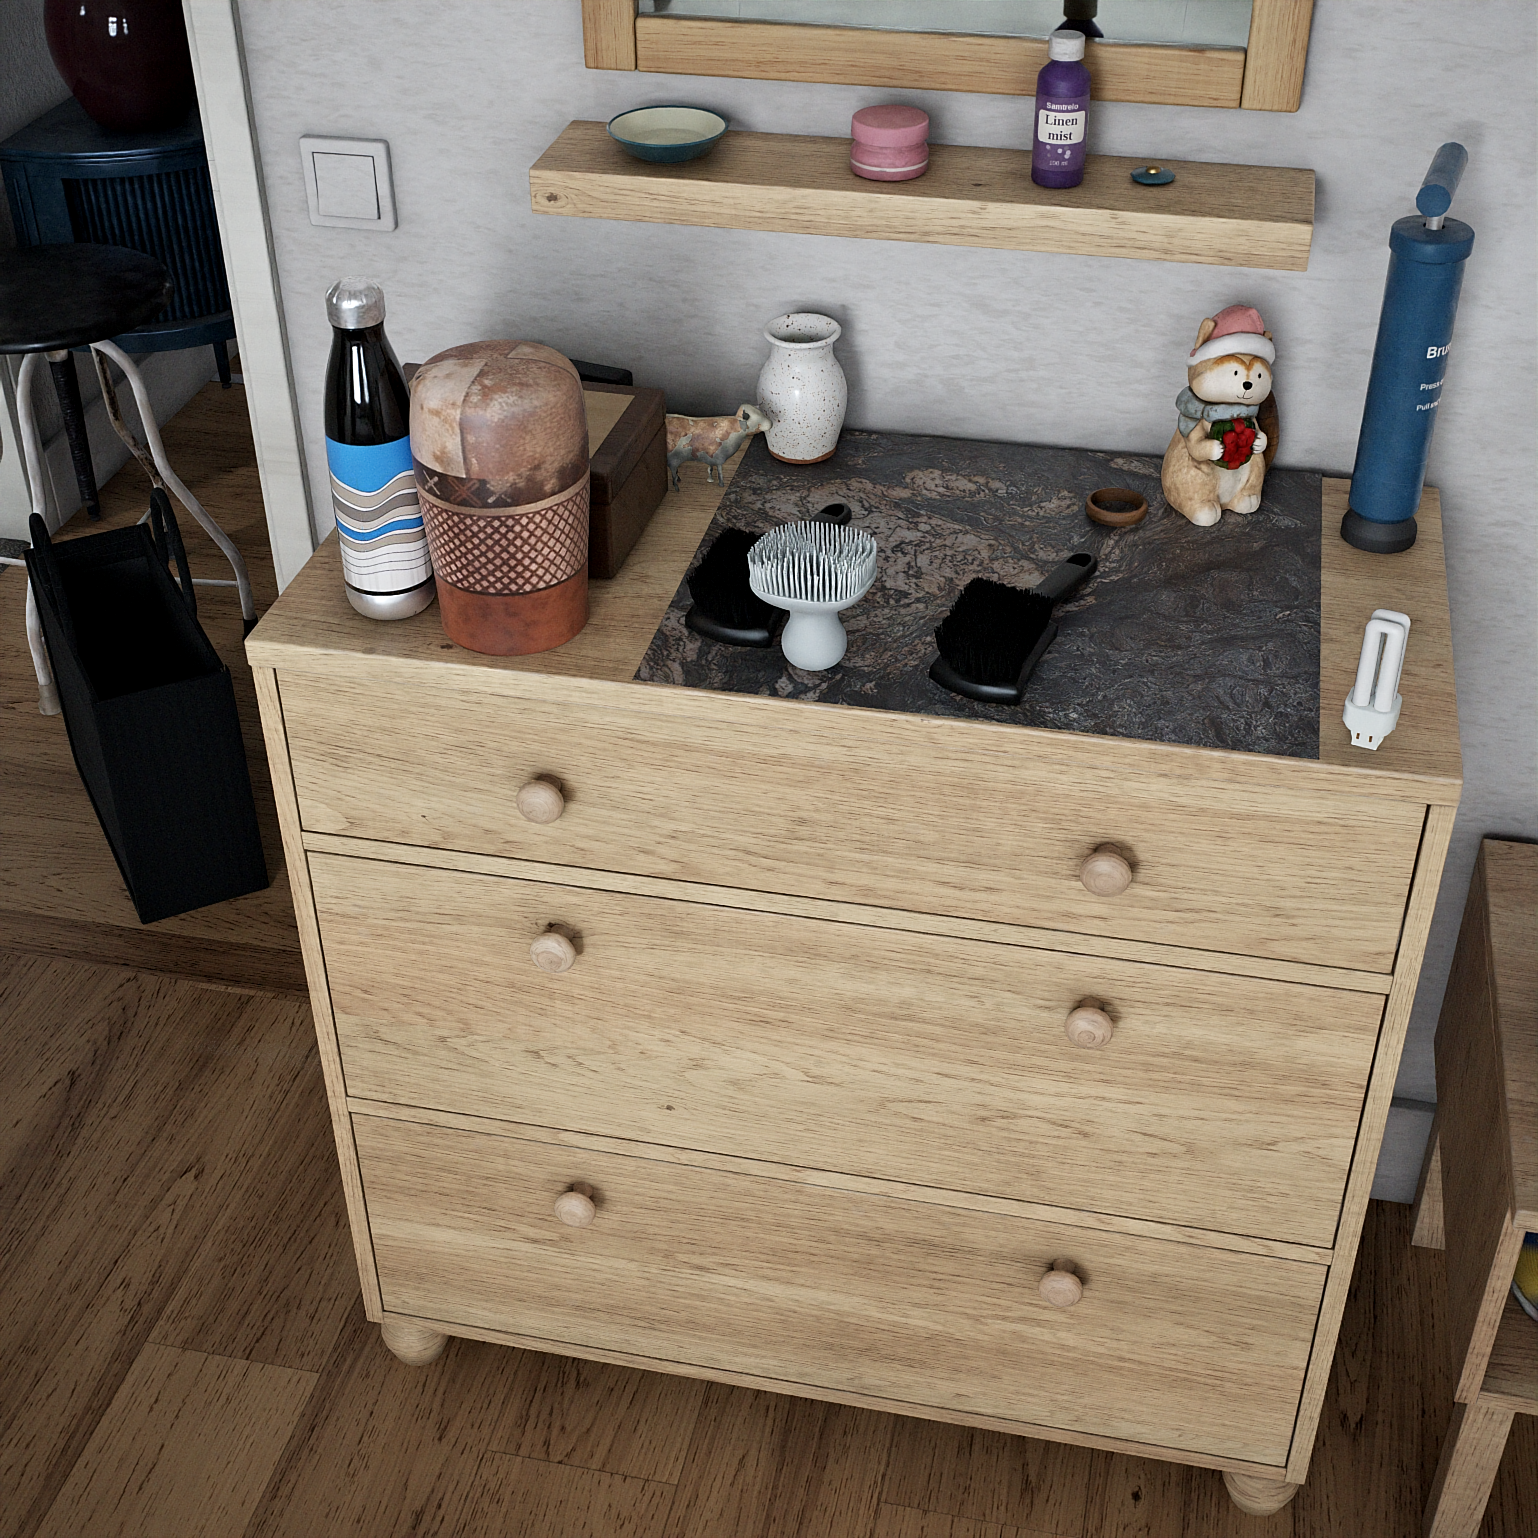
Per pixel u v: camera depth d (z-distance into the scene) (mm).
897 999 1676
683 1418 2051
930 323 1831
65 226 3218
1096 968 1615
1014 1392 1917
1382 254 1713
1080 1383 1891
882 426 1898
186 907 2679
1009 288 1798
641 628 1613
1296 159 1685
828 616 1530
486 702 1594
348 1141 1916
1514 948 1852
